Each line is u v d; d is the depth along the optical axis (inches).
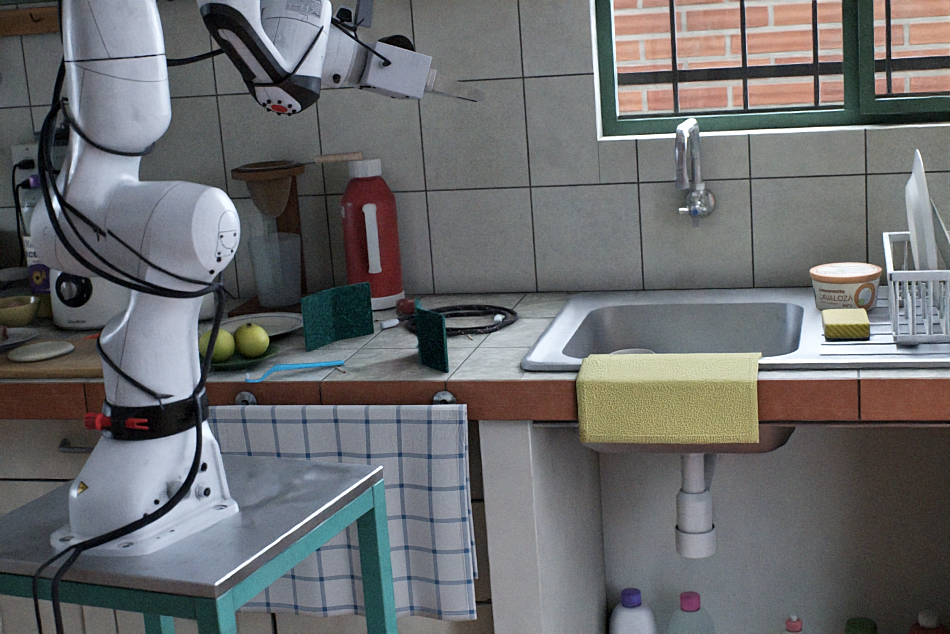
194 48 111.77
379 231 106.82
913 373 82.33
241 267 115.09
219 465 68.22
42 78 115.29
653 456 111.18
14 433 100.24
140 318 65.17
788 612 111.56
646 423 85.27
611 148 106.11
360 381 89.28
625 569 113.85
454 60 107.30
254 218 113.87
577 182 107.28
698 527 97.60
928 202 86.90
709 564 112.15
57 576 62.14
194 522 66.20
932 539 107.65
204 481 67.67
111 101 63.36
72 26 63.22
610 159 106.32
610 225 107.45
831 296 95.55
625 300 104.60
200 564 62.24
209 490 67.30
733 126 106.01
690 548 97.85
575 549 101.83
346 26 85.03
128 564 62.82
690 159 104.98
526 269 109.72
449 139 108.77
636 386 84.82
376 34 108.20
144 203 64.20
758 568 111.30
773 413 83.65
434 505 87.36
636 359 86.98
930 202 91.78
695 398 84.20
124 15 62.99
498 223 109.40
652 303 103.46
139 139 64.52
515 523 89.77
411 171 110.03
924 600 108.86
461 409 85.85
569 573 99.58
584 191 107.31
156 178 115.01
